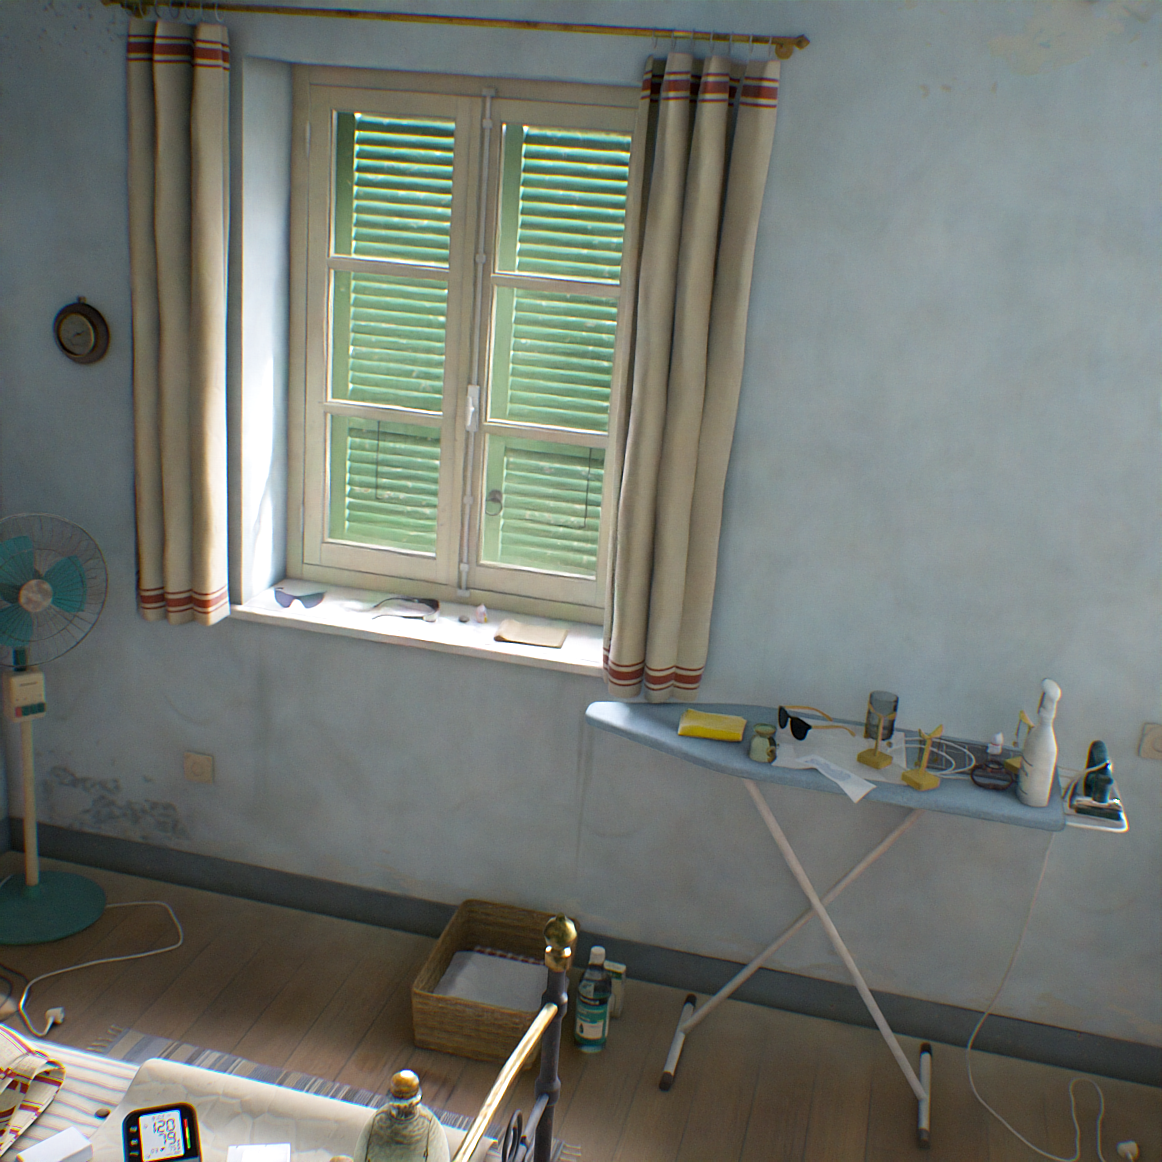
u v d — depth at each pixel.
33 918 3.806
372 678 3.741
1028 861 3.437
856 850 3.540
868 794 3.021
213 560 3.611
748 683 3.486
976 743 3.294
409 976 3.732
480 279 3.632
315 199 3.691
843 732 3.297
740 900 3.659
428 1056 3.419
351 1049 3.423
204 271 3.358
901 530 3.287
